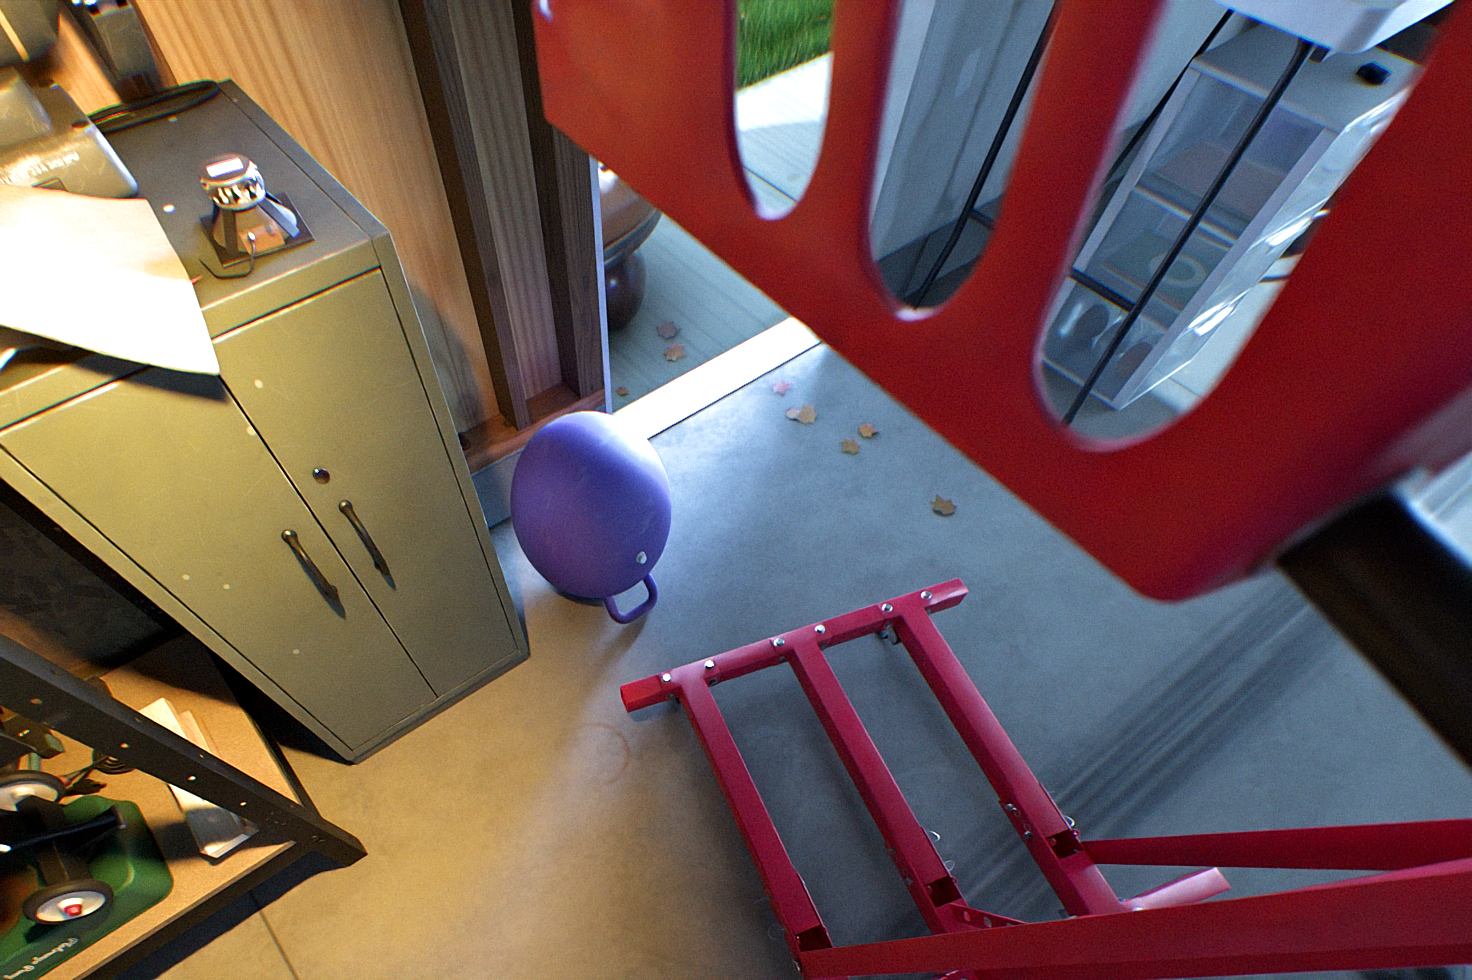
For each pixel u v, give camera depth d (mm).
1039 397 203
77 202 587
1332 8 907
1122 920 537
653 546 1220
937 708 1311
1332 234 133
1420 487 186
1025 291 187
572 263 1133
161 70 685
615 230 1446
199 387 608
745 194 251
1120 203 1394
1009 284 189
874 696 1323
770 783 1252
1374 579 174
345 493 789
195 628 805
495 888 1178
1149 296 1344
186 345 555
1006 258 186
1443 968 1107
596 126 296
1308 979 1104
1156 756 1266
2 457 558
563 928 1149
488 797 1246
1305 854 607
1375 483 169
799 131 2147
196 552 730
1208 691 1320
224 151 660
